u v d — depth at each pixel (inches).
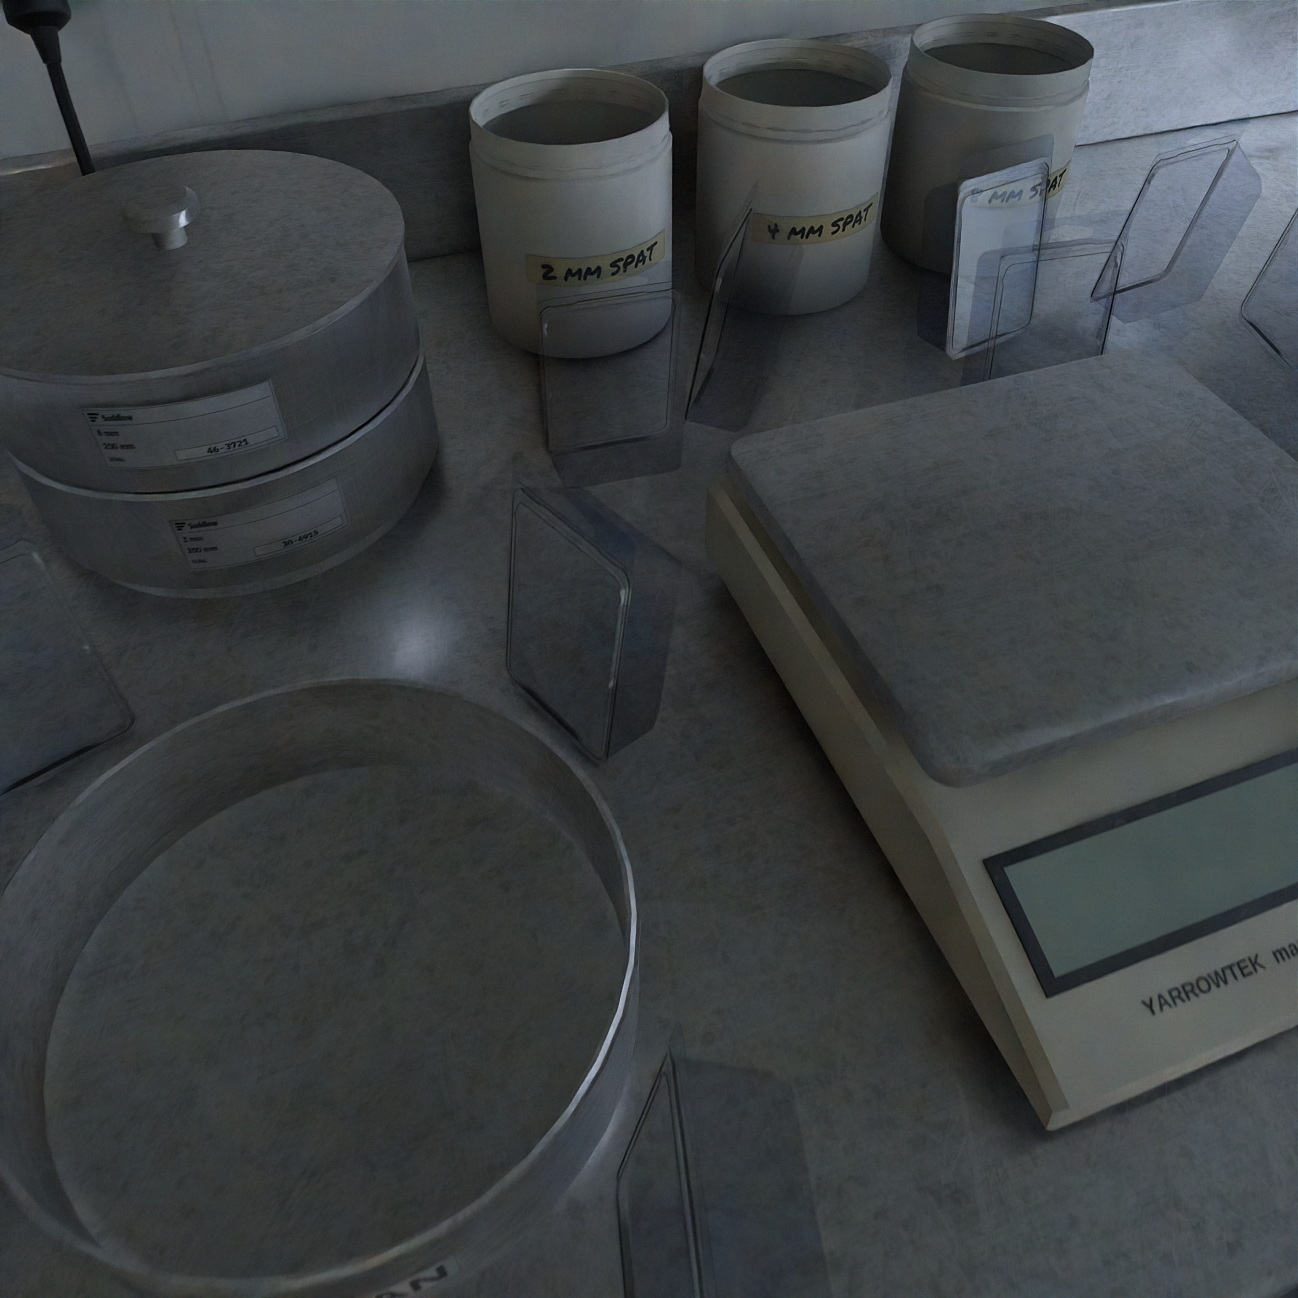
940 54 27.21
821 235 24.62
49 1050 13.88
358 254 18.31
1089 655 14.71
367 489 19.64
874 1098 13.64
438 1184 12.87
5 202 23.87
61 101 20.98
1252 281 27.25
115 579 19.48
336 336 17.50
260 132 24.73
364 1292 10.91
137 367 16.09
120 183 20.36
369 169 26.15
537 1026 14.19
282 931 15.15
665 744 17.48
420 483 21.16
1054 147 25.16
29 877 13.54
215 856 15.98
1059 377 19.20
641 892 15.67
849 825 16.40
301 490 18.56
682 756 17.31
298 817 16.44
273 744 16.04
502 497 21.70
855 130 23.23
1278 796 14.45
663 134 22.64
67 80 23.33
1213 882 13.83
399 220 19.17
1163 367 19.40
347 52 24.89
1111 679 14.42
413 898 15.49
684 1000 14.55
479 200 23.43
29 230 19.12
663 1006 14.50
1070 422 18.29
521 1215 11.83
